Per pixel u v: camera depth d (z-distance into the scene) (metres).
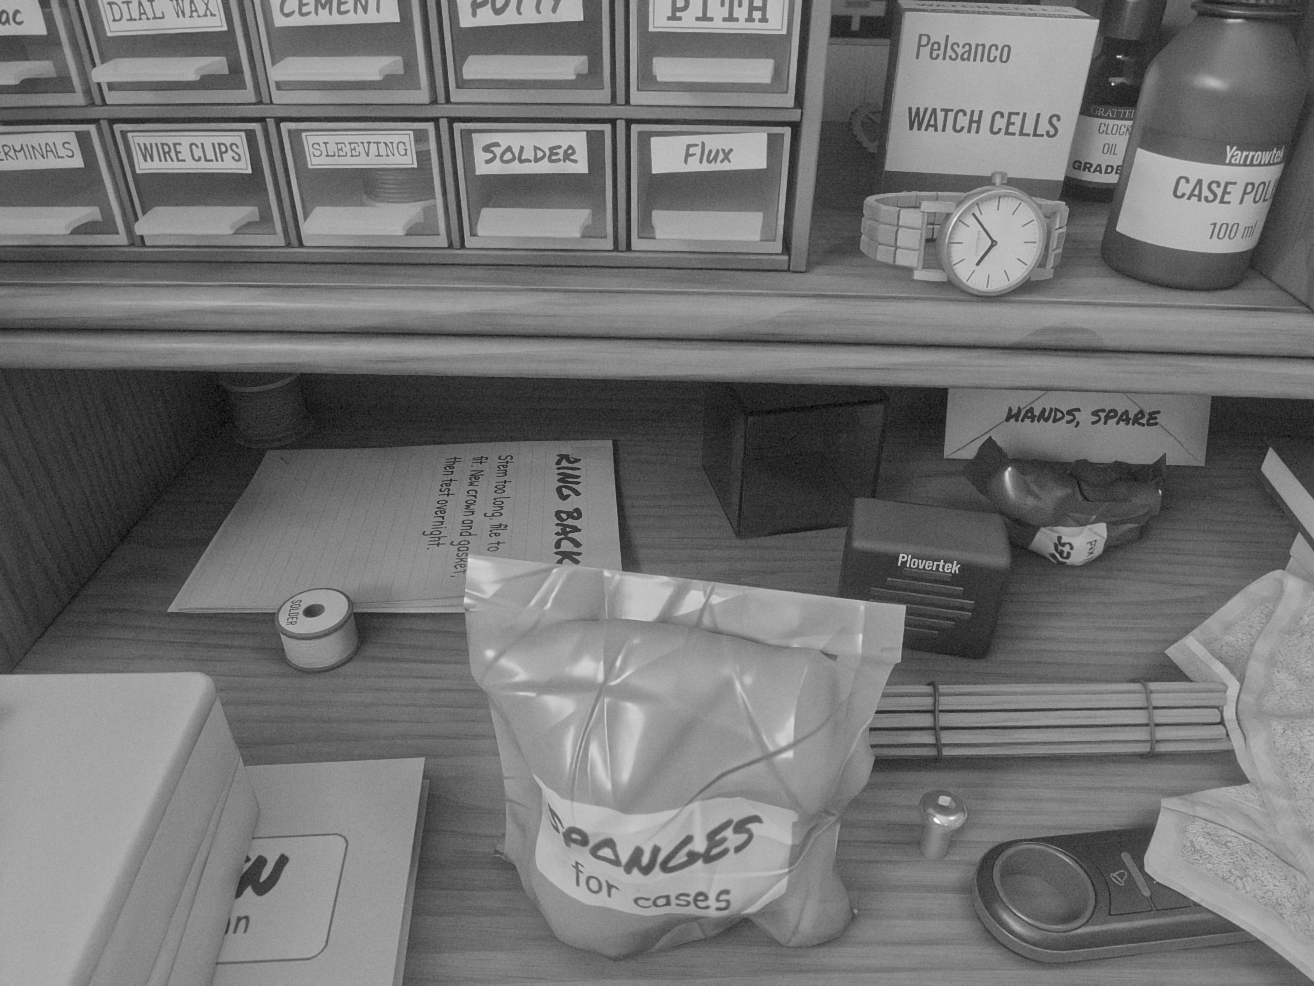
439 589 0.455
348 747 0.378
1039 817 0.350
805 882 0.280
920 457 0.570
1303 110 0.291
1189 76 0.272
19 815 0.243
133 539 0.495
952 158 0.342
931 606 0.409
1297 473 0.434
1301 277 0.292
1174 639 0.433
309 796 0.340
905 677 0.413
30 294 0.299
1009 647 0.429
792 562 0.482
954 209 0.280
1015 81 0.325
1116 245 0.309
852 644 0.266
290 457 0.559
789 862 0.273
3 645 0.404
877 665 0.266
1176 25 0.371
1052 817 0.350
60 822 0.242
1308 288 0.289
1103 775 0.367
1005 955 0.304
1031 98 0.327
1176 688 0.368
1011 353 0.297
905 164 0.346
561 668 0.268
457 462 0.556
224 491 0.535
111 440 0.480
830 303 0.291
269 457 0.559
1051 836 0.326
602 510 0.513
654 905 0.269
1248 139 0.271
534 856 0.290
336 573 0.467
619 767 0.256
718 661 0.260
